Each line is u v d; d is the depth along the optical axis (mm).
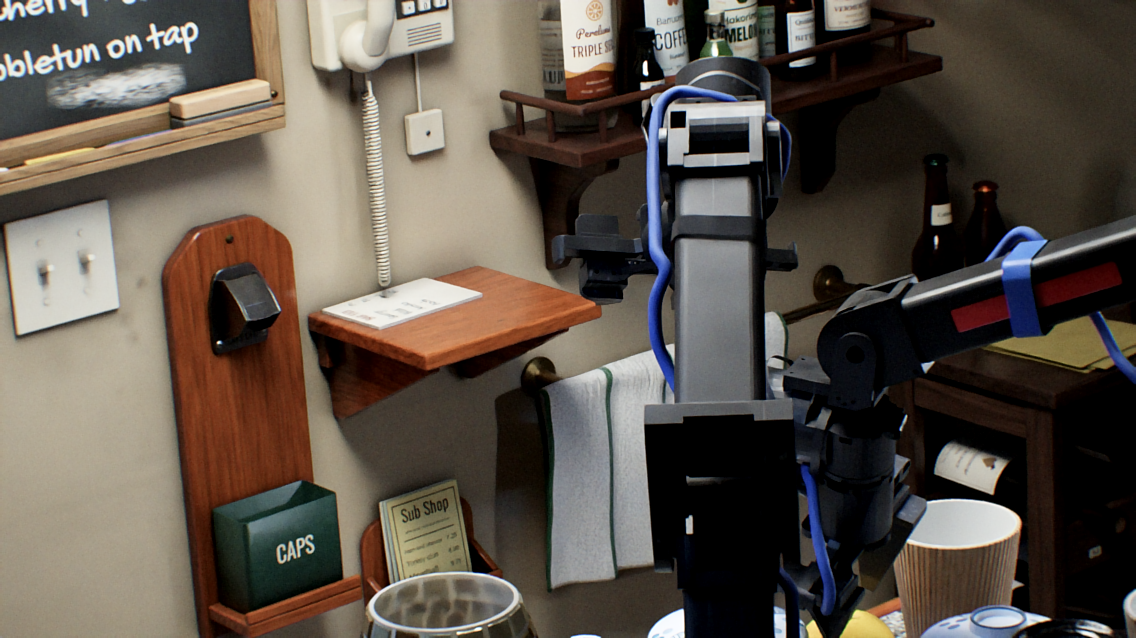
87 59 2996
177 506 3181
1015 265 2106
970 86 3822
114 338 3090
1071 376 3626
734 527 1780
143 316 3107
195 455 3159
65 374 3062
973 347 2134
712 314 1805
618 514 3481
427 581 1793
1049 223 3969
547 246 3424
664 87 3300
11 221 2984
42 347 3039
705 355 1785
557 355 3474
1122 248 2074
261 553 3154
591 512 3442
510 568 3492
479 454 3429
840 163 3703
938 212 3723
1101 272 2085
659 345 1895
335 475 3305
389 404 3333
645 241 2049
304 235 3216
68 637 3126
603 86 3293
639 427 3467
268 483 3226
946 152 3818
